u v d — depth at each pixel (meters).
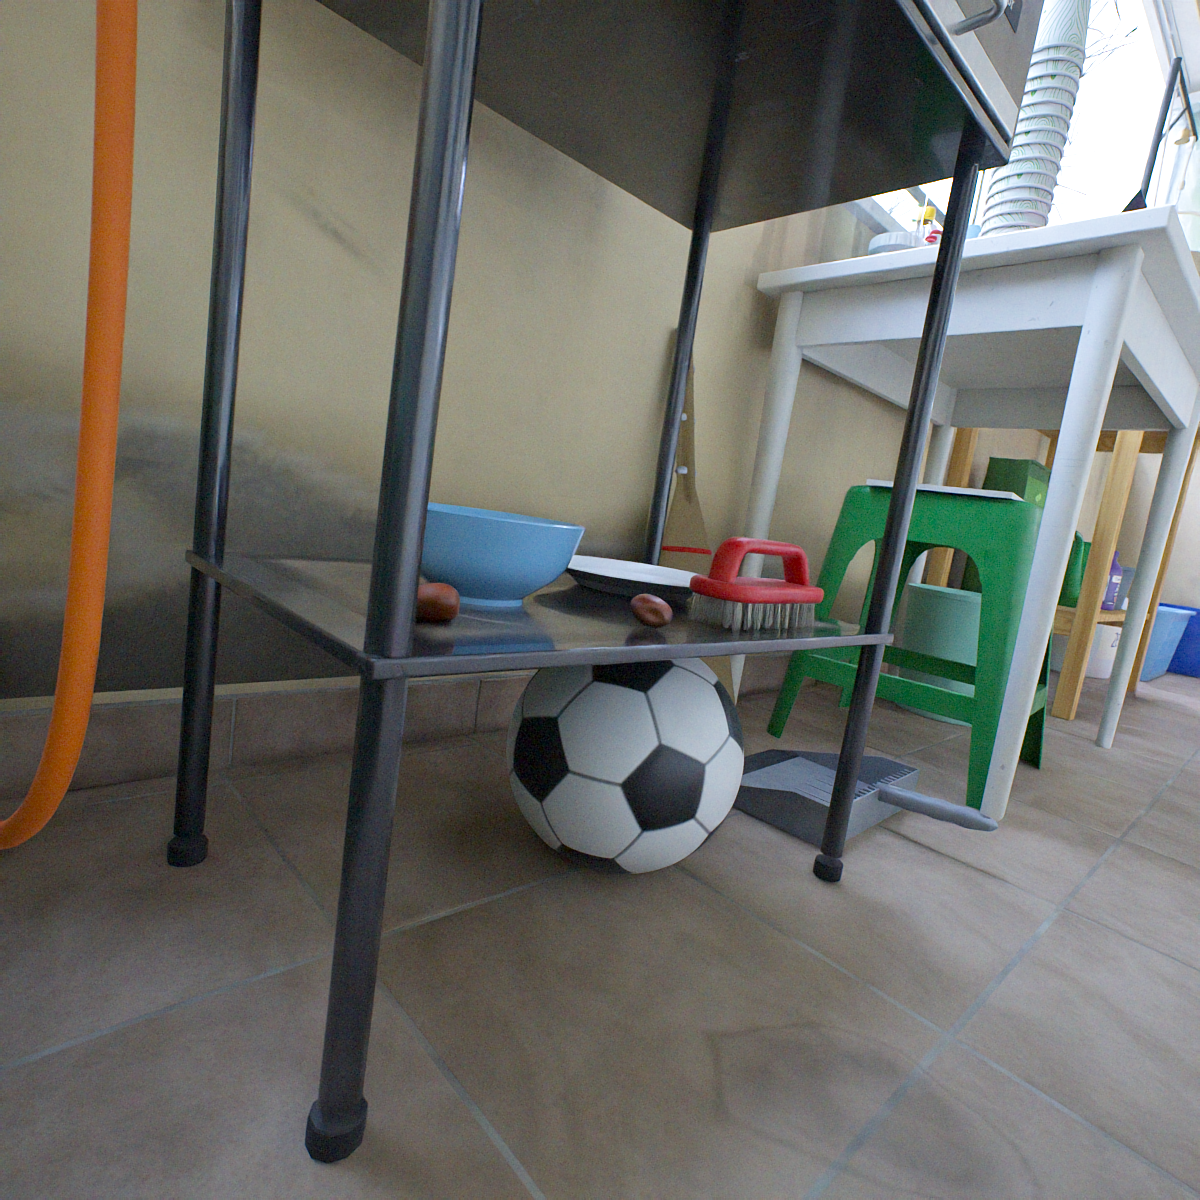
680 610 0.590
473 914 0.538
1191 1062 0.492
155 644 0.662
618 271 0.959
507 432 0.887
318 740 0.784
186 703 0.528
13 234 0.544
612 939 0.533
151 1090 0.354
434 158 0.273
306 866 0.569
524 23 0.509
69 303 0.573
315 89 0.665
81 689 0.300
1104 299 0.811
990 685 0.931
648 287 1.003
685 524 1.022
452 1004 0.441
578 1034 0.431
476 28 0.274
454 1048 0.407
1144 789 1.131
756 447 1.254
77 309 0.577
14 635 0.590
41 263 0.558
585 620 0.469
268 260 0.665
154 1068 0.367
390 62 0.706
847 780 0.660
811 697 1.436
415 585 0.304
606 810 0.538
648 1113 0.382
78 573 0.294
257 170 0.645
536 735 0.568
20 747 0.600
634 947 0.527
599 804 0.538
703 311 1.091
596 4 0.479
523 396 0.893
